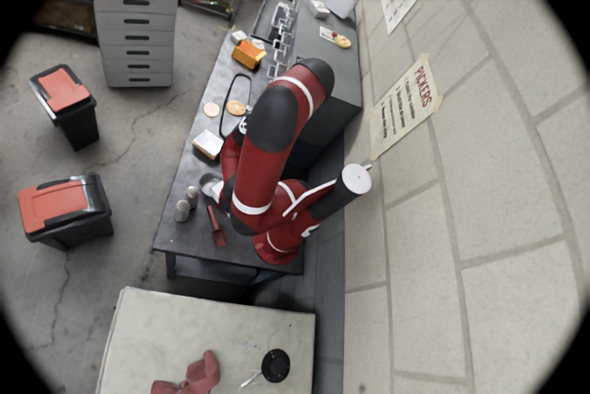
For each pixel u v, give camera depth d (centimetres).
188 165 116.6
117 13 160.1
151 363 66.2
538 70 42.7
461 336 45.4
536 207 39.2
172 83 238.8
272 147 53.2
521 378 33.4
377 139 88.1
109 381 60.6
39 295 140.4
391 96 86.4
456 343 45.9
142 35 181.6
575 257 32.0
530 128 42.9
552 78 39.9
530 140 42.5
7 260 139.0
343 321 80.6
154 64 208.3
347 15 125.8
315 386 84.0
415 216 64.6
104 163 187.9
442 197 58.5
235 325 78.4
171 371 67.2
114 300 156.8
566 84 37.3
